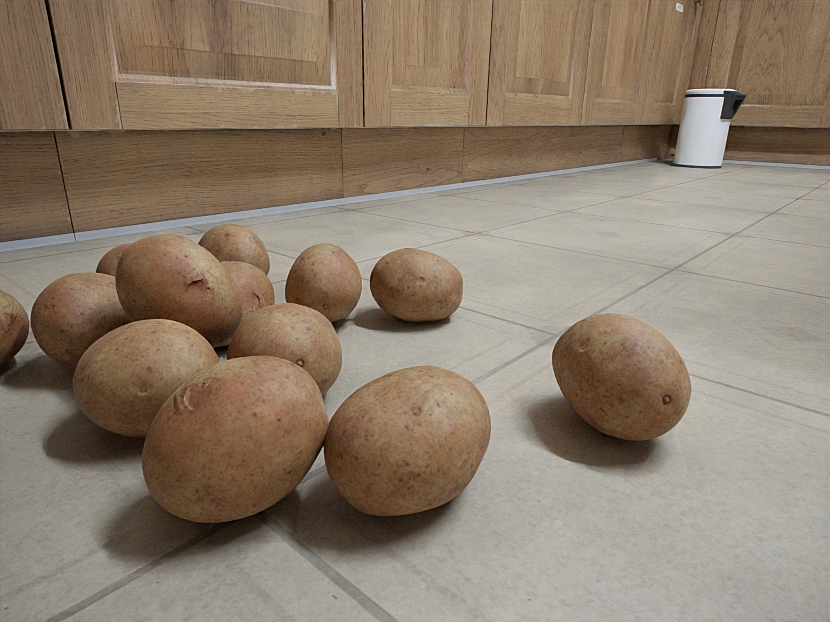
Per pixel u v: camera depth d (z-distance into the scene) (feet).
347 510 0.856
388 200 3.878
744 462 0.992
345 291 1.481
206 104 2.632
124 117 2.379
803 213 3.635
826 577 0.746
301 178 3.395
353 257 2.344
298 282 1.475
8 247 2.350
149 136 2.675
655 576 0.743
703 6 7.188
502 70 4.306
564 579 0.736
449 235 2.798
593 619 0.678
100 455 0.981
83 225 2.552
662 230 3.012
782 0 6.640
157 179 2.751
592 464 0.979
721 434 1.079
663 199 4.147
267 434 0.741
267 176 3.214
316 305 1.469
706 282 2.074
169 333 0.980
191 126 2.603
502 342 1.497
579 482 0.931
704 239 2.807
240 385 0.754
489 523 0.834
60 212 2.470
